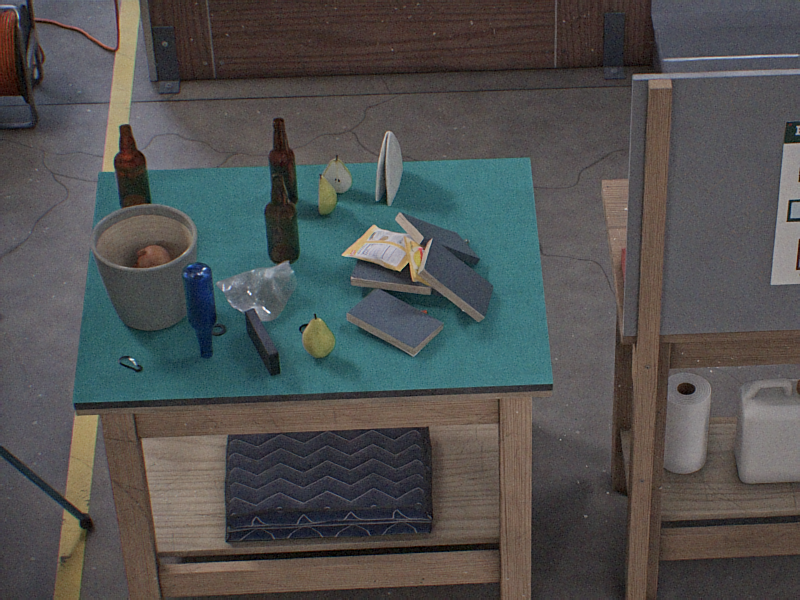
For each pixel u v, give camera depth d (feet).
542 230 21.980
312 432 18.431
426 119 23.235
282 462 18.187
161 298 16.642
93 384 16.510
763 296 16.293
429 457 18.414
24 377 20.423
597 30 23.609
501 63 23.792
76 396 16.418
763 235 15.930
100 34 24.245
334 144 22.921
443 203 18.046
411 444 18.362
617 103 23.463
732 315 16.389
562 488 19.496
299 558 17.995
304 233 17.762
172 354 16.749
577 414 20.152
